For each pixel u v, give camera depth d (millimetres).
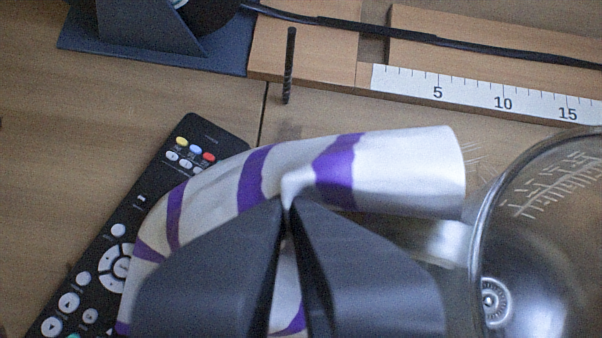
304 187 132
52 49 289
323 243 93
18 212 252
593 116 296
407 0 330
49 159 264
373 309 69
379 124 293
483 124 300
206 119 259
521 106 293
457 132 296
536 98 296
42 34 292
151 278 74
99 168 265
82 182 261
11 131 267
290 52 226
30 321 234
